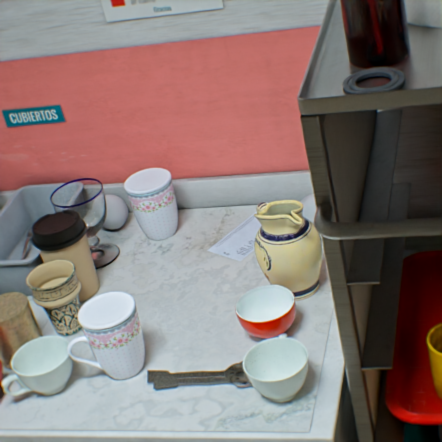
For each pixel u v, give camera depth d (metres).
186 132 1.743
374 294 1.396
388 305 1.368
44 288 1.482
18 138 1.829
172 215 1.722
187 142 1.755
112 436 1.336
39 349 1.463
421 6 1.209
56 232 1.550
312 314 1.473
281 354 1.352
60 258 1.573
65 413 1.393
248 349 1.433
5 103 1.791
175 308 1.558
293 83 1.645
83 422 1.369
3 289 1.679
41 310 1.632
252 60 1.637
